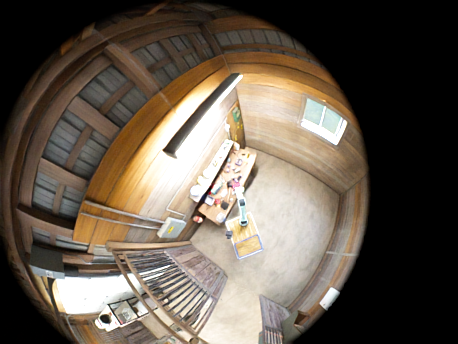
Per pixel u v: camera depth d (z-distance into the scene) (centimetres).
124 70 53.3
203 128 144.2
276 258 165.2
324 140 74.8
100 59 31.0
